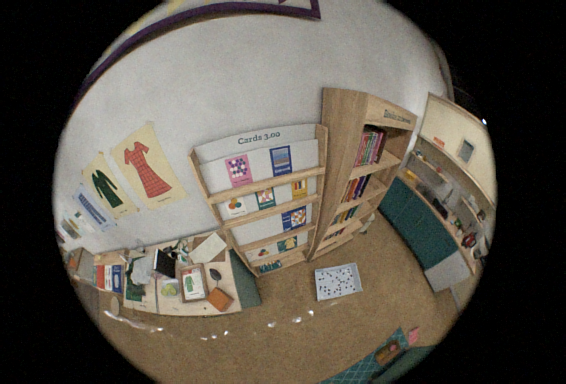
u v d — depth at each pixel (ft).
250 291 3.318
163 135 1.445
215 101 1.475
